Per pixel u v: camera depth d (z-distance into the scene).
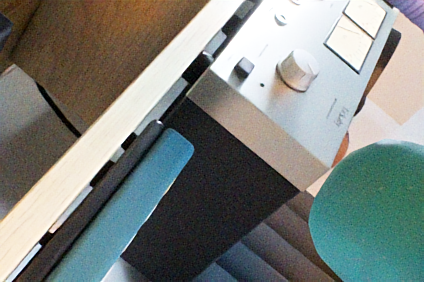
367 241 0.089
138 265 0.694
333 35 0.673
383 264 0.088
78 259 0.423
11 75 0.876
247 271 0.864
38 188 0.410
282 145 0.560
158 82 0.513
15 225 0.389
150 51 0.697
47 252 0.417
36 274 0.406
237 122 0.564
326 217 0.094
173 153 0.507
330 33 0.672
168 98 1.001
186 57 0.545
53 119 0.872
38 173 0.817
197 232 0.643
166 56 0.534
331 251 0.094
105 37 0.708
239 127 0.565
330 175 0.097
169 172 0.496
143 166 0.487
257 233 0.901
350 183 0.092
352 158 0.095
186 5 0.655
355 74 0.657
